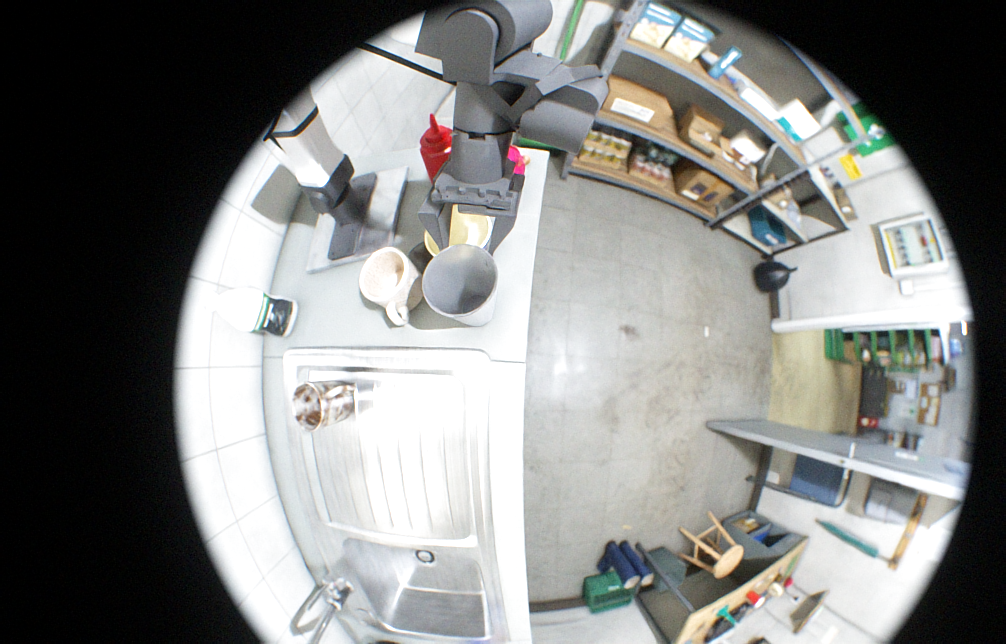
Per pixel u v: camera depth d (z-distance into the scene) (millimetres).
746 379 1694
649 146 983
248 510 151
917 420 1782
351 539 346
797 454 1377
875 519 674
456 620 447
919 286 411
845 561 784
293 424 275
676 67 354
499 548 411
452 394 377
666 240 1412
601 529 1437
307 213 234
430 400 367
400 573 499
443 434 375
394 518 354
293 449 275
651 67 514
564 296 1266
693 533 1682
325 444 305
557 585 1392
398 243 320
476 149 133
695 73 356
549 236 1215
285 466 267
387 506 348
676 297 1455
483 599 547
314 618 203
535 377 1259
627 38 268
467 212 182
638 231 1354
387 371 340
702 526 1704
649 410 1453
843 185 712
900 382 2020
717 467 1673
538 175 375
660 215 1390
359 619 308
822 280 1201
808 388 2078
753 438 1178
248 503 157
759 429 1325
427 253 339
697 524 1682
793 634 687
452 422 380
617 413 1397
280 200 162
